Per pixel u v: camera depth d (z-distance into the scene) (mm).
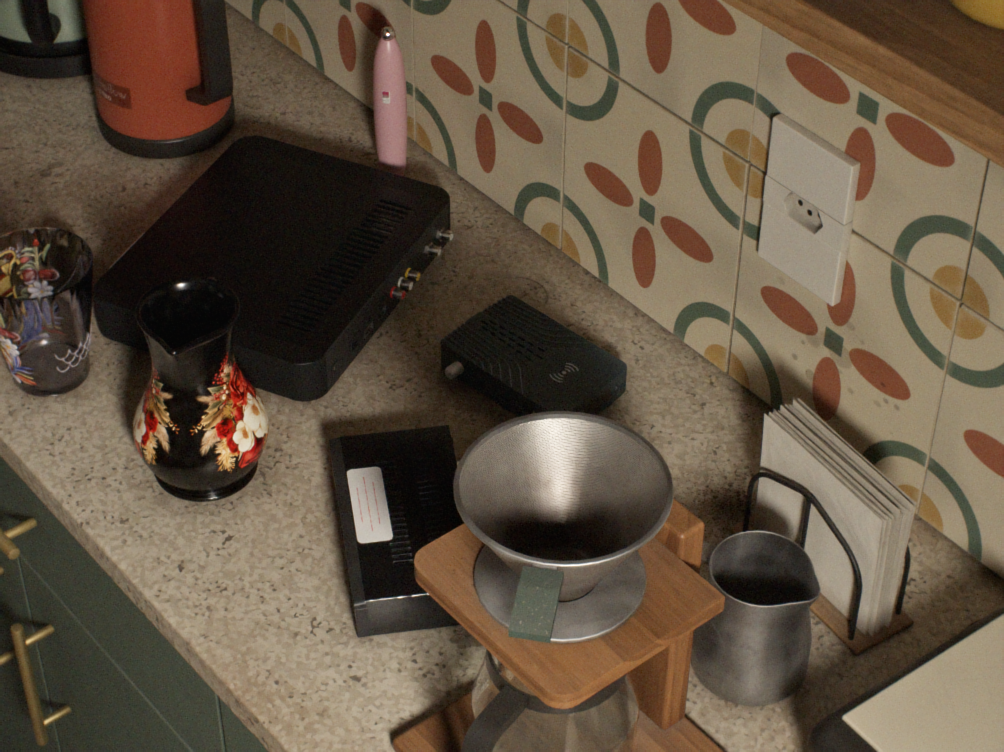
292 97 1878
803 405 1402
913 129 1311
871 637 1390
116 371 1594
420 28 1732
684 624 1170
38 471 1510
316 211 1679
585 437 1189
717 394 1579
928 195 1326
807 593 1330
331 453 1474
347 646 1386
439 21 1703
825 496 1366
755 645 1314
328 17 1848
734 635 1315
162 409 1441
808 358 1501
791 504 1409
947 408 1400
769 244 1465
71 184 1776
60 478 1505
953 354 1372
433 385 1584
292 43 1923
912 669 1254
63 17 1871
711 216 1520
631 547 1107
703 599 1182
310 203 1687
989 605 1417
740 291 1532
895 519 1323
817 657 1381
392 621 1384
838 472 1346
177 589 1423
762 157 1444
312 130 1839
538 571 1095
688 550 1207
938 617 1409
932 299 1366
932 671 1247
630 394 1578
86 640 1649
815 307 1469
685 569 1200
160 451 1450
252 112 1860
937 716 1221
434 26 1713
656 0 1464
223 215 1674
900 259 1374
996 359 1340
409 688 1359
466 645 1387
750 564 1363
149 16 1709
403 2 1736
